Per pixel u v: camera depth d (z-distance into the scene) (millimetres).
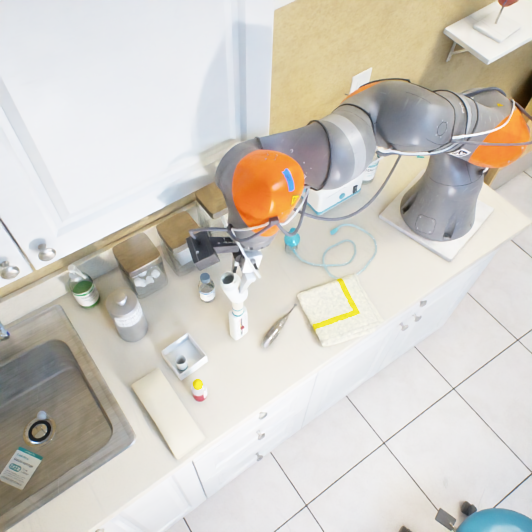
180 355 1413
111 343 1495
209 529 2094
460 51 1886
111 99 798
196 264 1012
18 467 1485
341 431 2296
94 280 1600
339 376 1882
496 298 2654
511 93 2525
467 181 1534
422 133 1068
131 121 850
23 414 1562
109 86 781
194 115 921
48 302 1553
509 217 1756
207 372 1456
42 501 1284
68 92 750
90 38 713
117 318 1369
